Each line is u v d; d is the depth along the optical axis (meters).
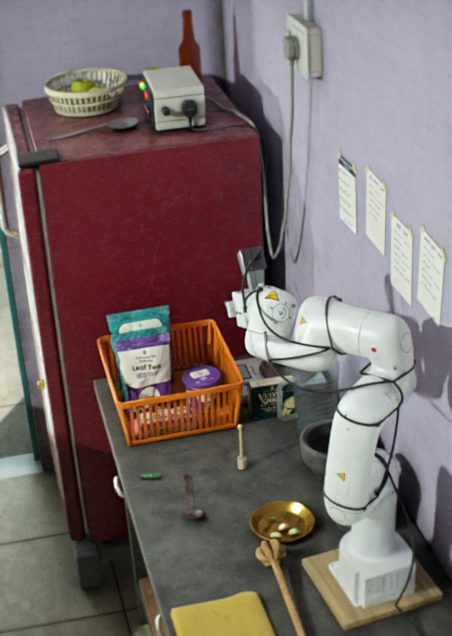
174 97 2.843
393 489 2.041
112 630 3.215
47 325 2.938
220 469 2.527
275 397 2.663
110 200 2.819
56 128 2.959
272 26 2.795
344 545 2.146
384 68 2.097
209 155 2.826
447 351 2.031
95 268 2.896
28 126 2.994
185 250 2.933
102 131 2.917
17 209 3.084
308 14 2.459
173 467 2.541
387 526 2.072
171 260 2.937
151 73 2.958
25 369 3.772
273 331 1.949
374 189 2.269
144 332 2.697
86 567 3.330
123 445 2.622
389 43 2.050
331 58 2.392
